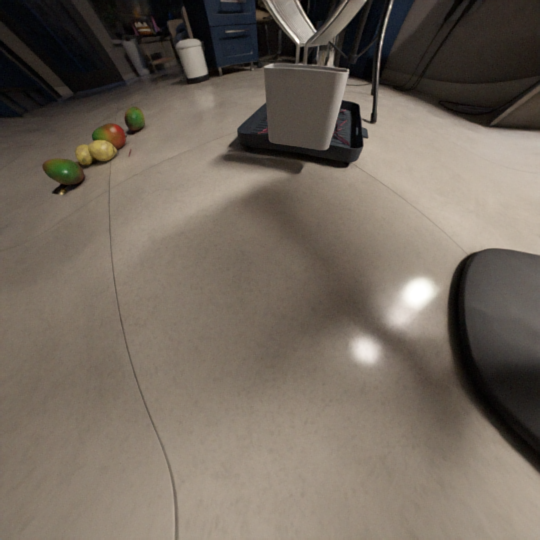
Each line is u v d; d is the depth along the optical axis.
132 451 0.134
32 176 0.496
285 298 0.221
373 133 0.455
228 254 0.259
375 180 0.336
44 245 0.295
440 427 0.133
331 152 0.332
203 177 0.362
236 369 0.182
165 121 0.588
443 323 0.189
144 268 0.252
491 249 0.218
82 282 0.243
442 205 0.298
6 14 1.706
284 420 0.154
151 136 0.519
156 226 0.296
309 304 0.216
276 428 0.150
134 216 0.314
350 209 0.295
